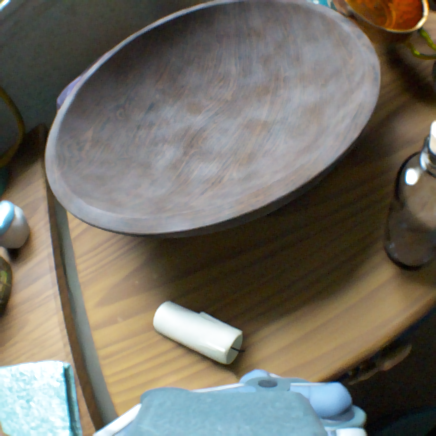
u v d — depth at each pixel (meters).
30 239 0.315
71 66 0.426
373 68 0.173
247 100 0.277
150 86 0.303
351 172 0.225
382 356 0.246
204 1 0.431
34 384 0.208
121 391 0.197
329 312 0.183
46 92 0.437
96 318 0.231
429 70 0.248
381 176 0.215
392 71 0.261
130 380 0.199
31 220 0.330
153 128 0.290
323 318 0.183
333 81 0.219
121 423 0.060
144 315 0.221
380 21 0.263
